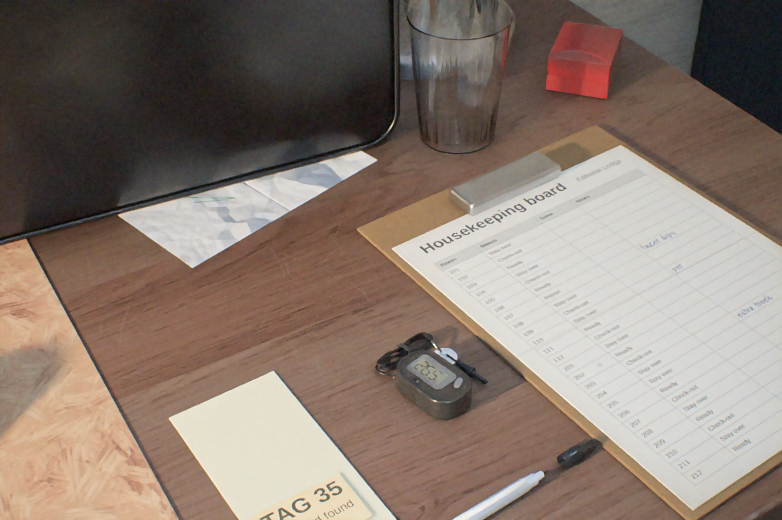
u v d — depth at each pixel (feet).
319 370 2.300
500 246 2.579
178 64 2.516
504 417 2.193
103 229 2.674
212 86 2.585
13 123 2.436
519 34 3.380
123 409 2.224
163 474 2.095
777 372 2.254
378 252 2.591
